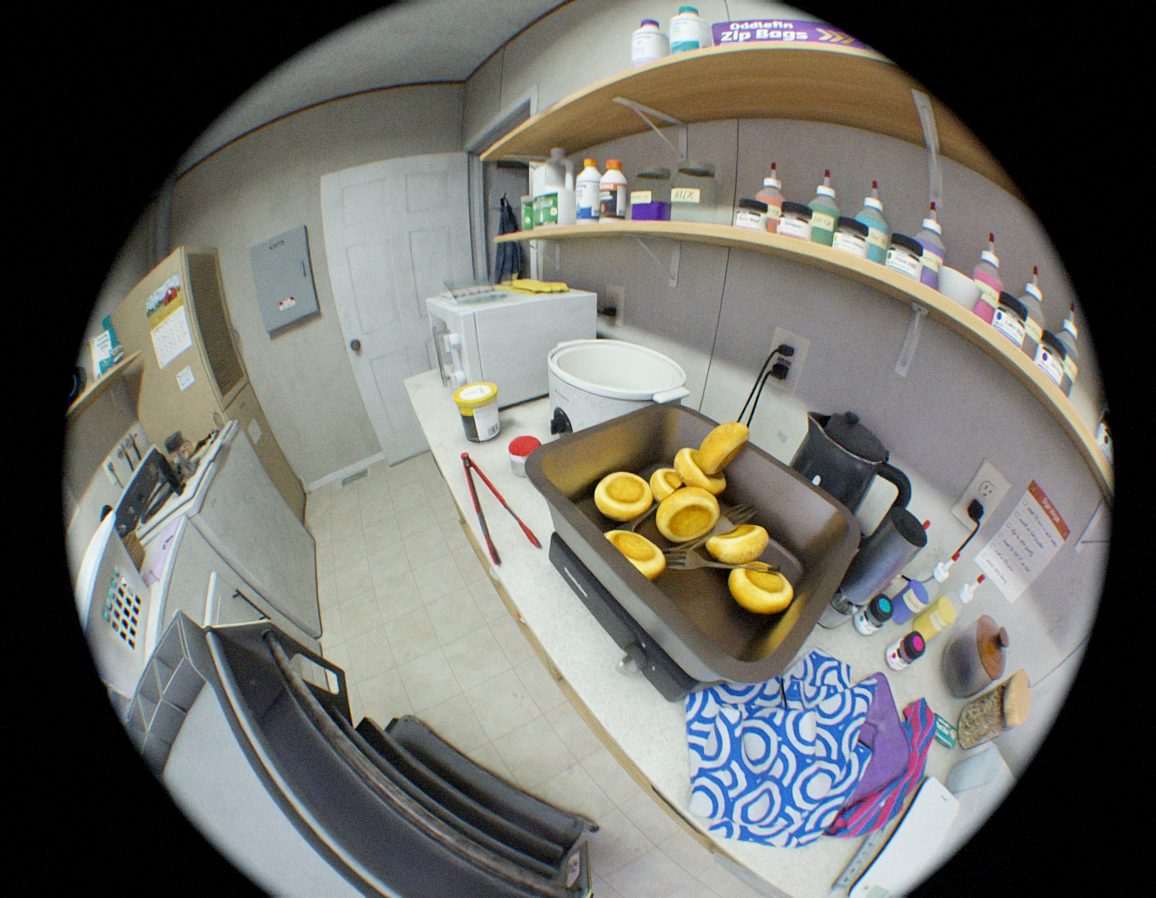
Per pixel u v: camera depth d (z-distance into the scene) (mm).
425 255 1374
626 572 240
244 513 787
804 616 202
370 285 1282
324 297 1232
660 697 309
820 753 208
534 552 467
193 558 414
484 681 1050
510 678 1070
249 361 1085
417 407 813
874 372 376
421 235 1280
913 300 190
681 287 638
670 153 438
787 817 161
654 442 465
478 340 633
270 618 670
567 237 791
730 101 216
